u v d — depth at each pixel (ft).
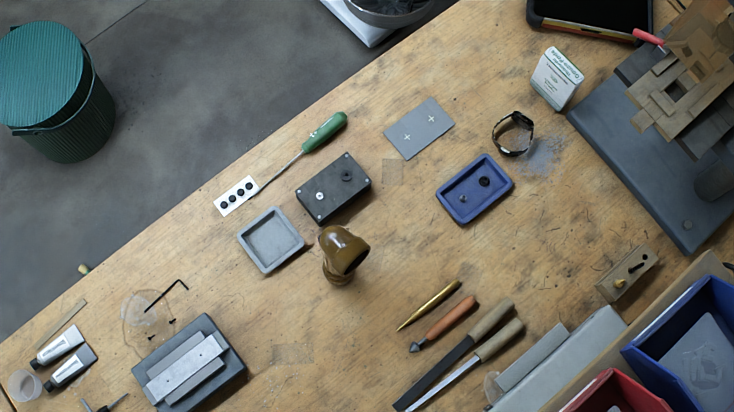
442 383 3.268
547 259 3.475
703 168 3.526
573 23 3.725
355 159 3.605
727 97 3.024
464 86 3.728
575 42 3.817
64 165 6.686
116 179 6.653
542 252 3.485
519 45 3.803
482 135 3.652
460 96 3.711
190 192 6.627
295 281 3.429
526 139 3.650
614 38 3.780
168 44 7.063
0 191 6.603
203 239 3.479
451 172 3.593
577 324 3.386
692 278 2.054
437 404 3.275
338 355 3.333
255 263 3.450
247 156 3.602
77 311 3.360
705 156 3.545
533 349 3.274
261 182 3.565
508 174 3.595
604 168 3.613
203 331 3.256
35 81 5.730
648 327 1.970
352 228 3.506
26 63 5.785
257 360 3.320
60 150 6.321
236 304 3.393
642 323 2.015
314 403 3.269
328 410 3.261
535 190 3.574
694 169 3.523
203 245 3.471
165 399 3.133
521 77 3.749
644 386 1.963
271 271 3.440
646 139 3.564
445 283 3.436
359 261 2.912
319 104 3.686
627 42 3.792
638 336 1.965
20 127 5.686
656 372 1.828
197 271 3.434
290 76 6.971
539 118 3.684
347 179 3.444
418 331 3.370
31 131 5.677
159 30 7.108
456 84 3.730
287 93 6.919
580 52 3.800
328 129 3.573
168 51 7.040
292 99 6.902
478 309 3.403
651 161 3.531
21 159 6.699
